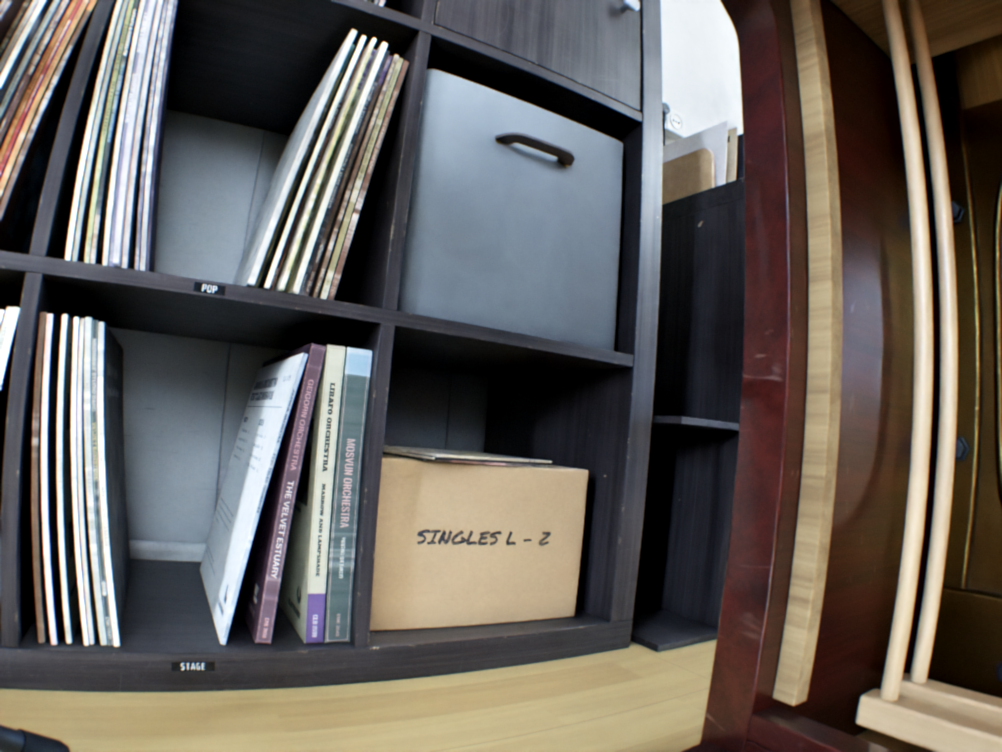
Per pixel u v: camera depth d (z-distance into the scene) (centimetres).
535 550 78.5
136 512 86.2
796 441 32.4
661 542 101.5
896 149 41.4
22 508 48.3
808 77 33.3
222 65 74.0
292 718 51.9
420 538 71.3
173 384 89.4
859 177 37.5
